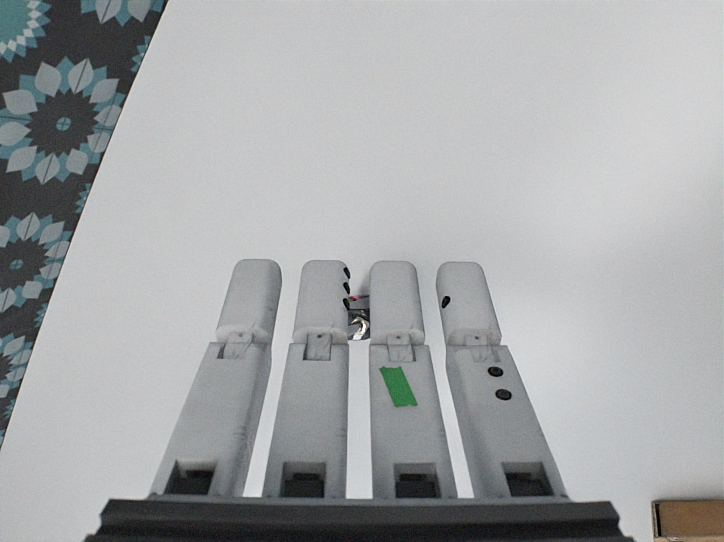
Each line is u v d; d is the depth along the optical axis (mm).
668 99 193
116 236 333
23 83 259
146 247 322
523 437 101
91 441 370
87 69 283
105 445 363
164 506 70
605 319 212
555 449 226
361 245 257
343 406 109
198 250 303
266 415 294
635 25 195
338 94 253
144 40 300
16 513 435
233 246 291
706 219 192
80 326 360
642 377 208
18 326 365
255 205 282
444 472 93
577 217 212
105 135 323
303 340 135
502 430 102
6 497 440
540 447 98
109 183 331
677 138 193
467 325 134
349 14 246
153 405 335
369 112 247
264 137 275
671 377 203
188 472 97
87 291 352
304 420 104
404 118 240
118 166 326
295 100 264
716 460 198
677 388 202
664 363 203
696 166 191
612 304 210
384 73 242
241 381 114
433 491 92
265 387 125
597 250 210
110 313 344
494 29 218
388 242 250
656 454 208
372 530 69
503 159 223
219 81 284
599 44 201
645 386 207
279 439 99
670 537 183
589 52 203
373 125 247
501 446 99
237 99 280
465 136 229
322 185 262
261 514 70
